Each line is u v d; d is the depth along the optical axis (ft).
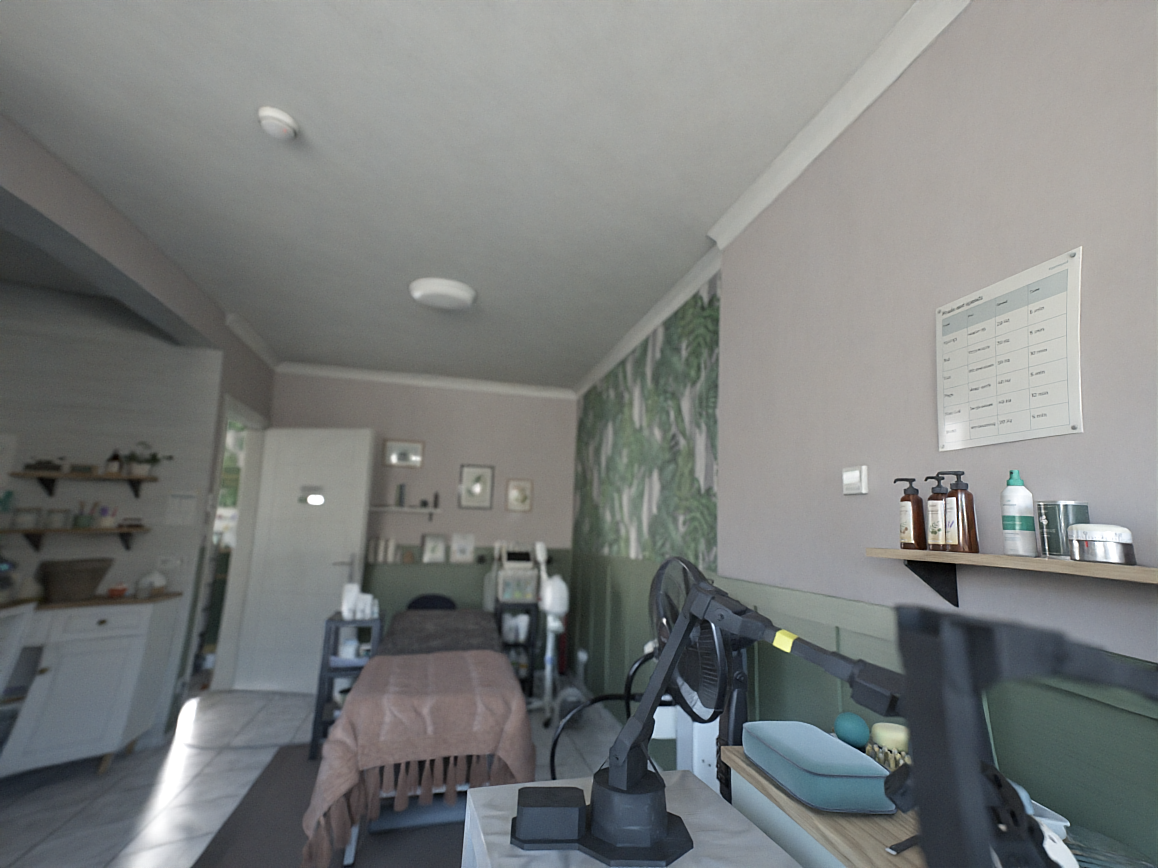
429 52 6.193
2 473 12.891
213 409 13.720
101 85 7.336
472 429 19.048
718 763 5.870
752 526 7.903
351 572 16.110
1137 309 3.993
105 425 13.277
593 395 17.844
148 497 13.273
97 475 12.672
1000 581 4.576
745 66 6.209
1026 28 4.988
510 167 7.903
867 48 6.069
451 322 13.753
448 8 5.724
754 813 4.485
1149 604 3.846
